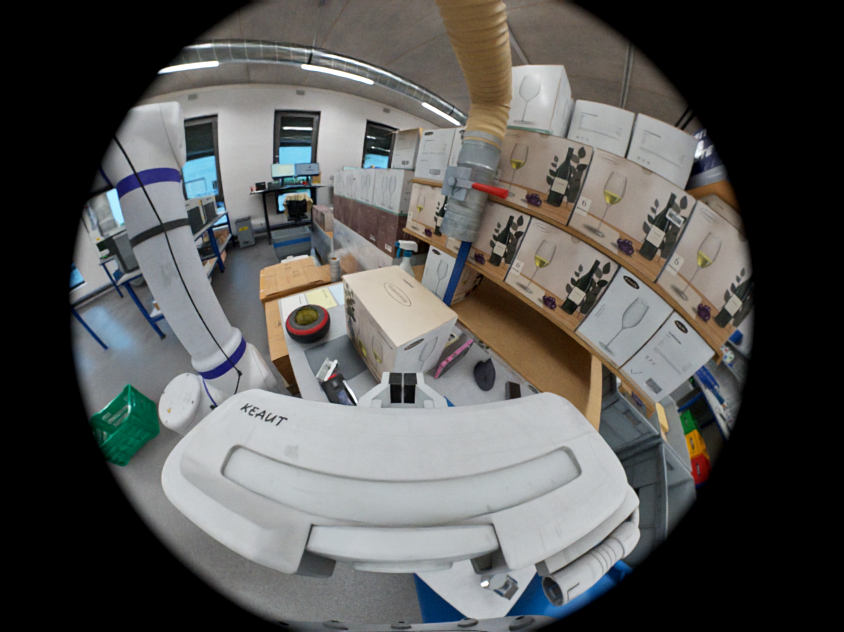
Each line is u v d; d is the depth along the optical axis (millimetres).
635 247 201
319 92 1953
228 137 1484
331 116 2507
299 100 1862
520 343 661
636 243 197
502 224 462
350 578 264
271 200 2943
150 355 657
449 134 459
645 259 188
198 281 204
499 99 213
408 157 738
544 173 313
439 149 515
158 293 129
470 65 142
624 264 231
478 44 93
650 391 193
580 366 594
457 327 702
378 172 844
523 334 711
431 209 654
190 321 190
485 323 726
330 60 706
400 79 1196
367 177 942
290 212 2906
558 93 175
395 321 344
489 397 473
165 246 122
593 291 314
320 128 2575
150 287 116
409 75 1632
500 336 676
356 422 67
